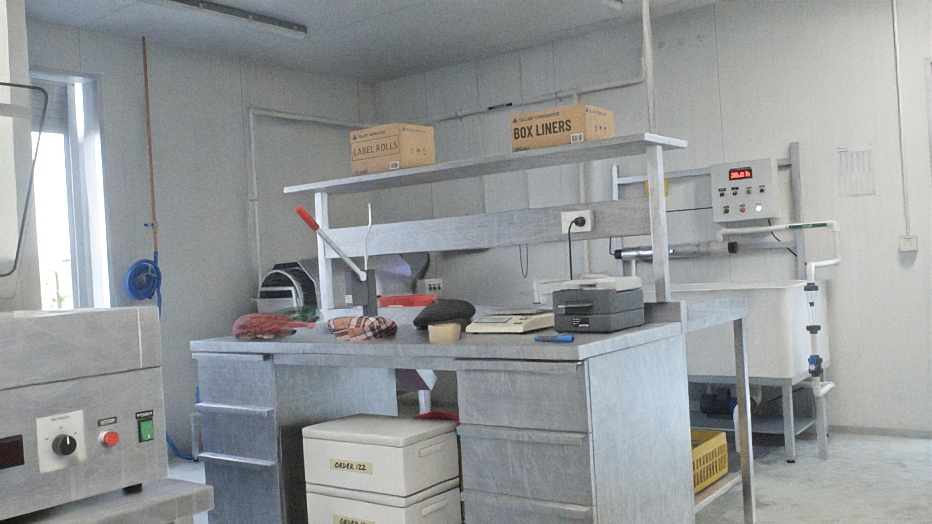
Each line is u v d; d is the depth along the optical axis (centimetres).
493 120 643.0
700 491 319.8
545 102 615.0
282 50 589.5
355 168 357.1
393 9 511.5
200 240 569.4
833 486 392.4
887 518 342.3
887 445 463.4
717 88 538.5
